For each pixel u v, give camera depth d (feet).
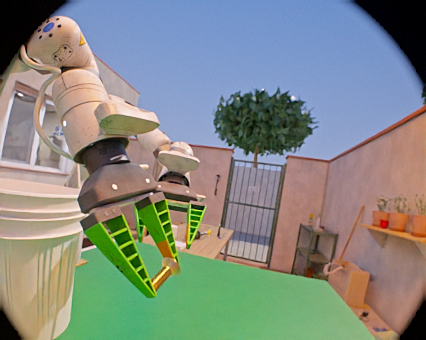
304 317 2.367
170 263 0.891
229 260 12.248
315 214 11.377
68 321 1.602
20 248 1.143
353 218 7.384
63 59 0.790
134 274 0.718
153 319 1.954
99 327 1.672
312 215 10.843
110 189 0.719
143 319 1.923
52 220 1.267
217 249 5.282
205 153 12.883
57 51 0.740
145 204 0.928
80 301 1.980
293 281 3.534
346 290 5.069
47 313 1.320
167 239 0.925
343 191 8.744
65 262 1.457
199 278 3.120
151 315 2.013
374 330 3.843
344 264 6.136
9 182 1.698
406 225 4.385
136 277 0.723
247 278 3.403
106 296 2.186
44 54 0.728
